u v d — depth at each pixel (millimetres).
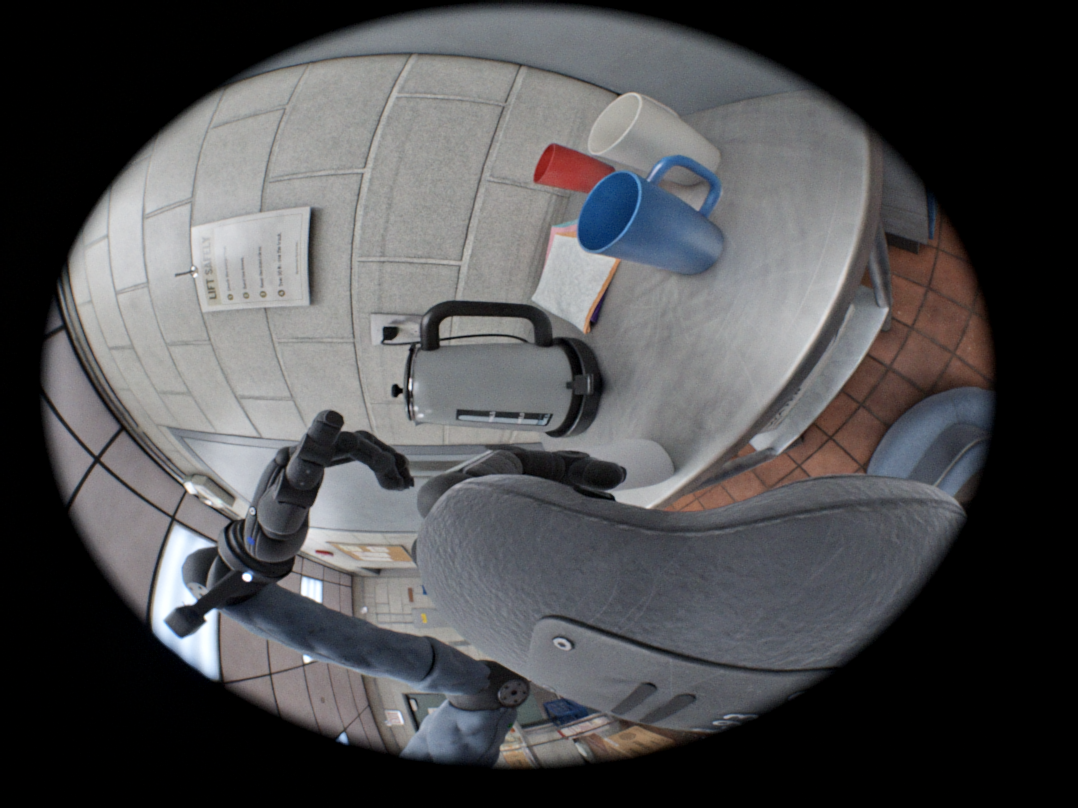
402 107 180
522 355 310
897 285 199
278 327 410
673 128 83
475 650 1904
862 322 245
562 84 176
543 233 421
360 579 2616
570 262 315
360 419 630
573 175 235
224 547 76
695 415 179
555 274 360
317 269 363
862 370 362
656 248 136
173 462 530
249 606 64
